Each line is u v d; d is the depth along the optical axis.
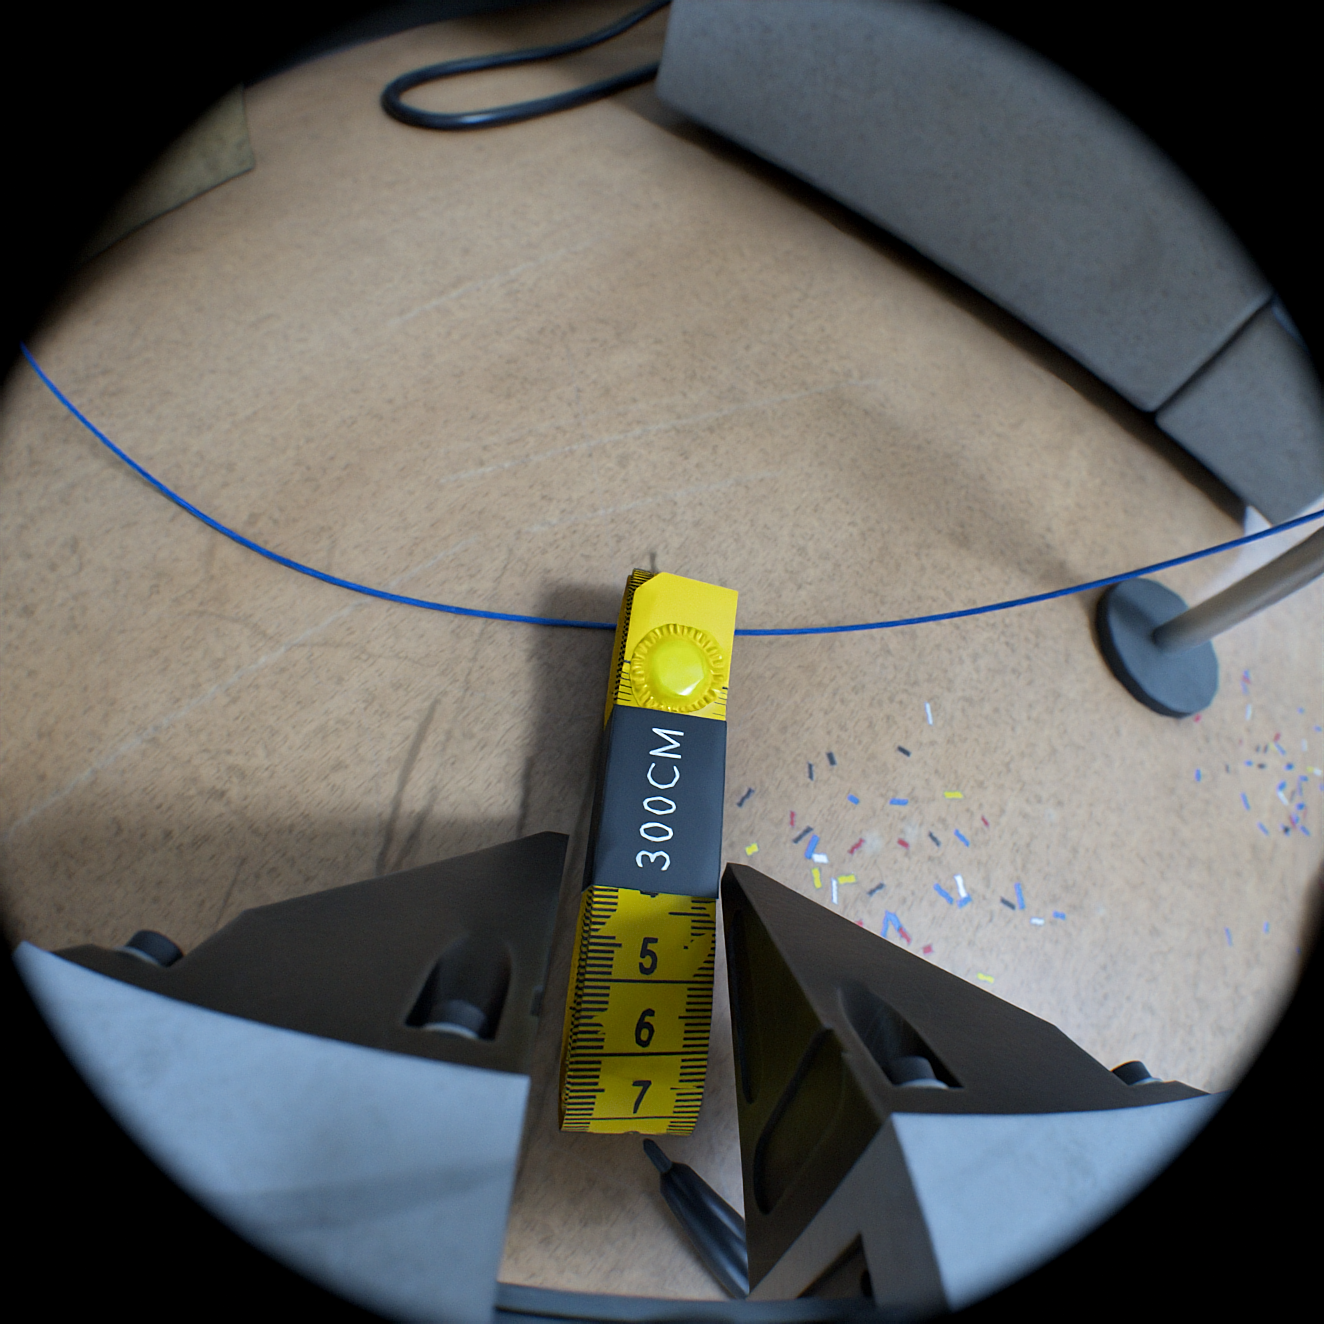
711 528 0.155
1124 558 0.183
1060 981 0.125
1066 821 0.141
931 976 0.077
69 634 0.114
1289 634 0.188
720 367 0.180
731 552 0.154
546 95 0.235
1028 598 0.127
